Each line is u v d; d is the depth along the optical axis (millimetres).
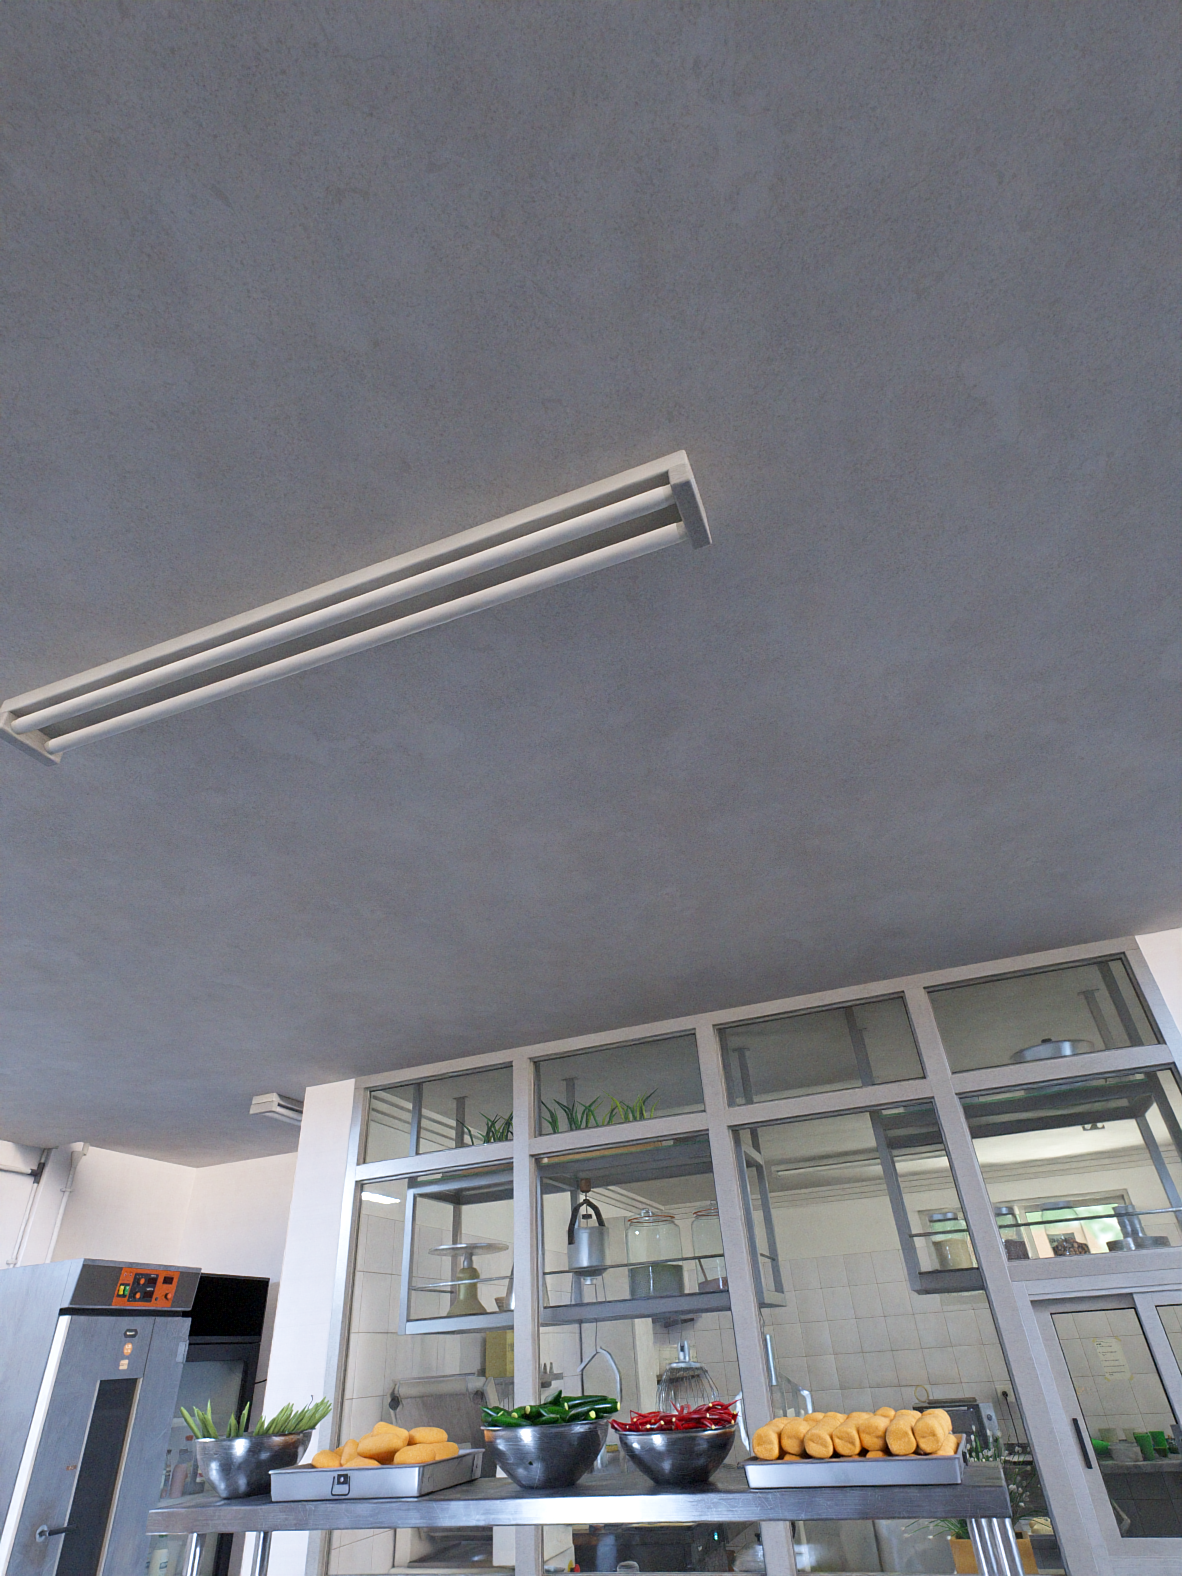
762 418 1088
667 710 1568
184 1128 4042
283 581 1261
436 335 976
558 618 1357
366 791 1726
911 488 1191
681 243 911
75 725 1452
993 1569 1322
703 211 887
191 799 1712
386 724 1552
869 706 1594
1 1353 3108
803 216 897
